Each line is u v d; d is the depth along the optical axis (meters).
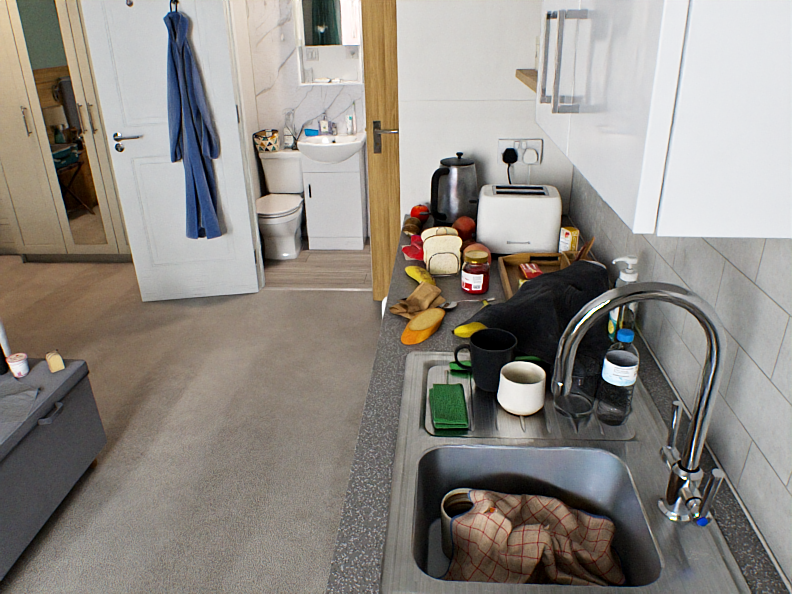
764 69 0.420
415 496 0.886
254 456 2.339
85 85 3.738
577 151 0.690
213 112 3.268
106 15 2.982
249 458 2.328
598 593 0.720
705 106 0.435
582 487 0.998
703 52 0.419
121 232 4.171
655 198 0.470
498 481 1.007
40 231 4.228
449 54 1.927
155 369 2.950
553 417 1.060
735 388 0.881
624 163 0.508
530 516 0.952
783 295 0.755
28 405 1.882
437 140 2.051
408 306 1.408
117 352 3.113
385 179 3.271
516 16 1.860
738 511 0.834
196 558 1.884
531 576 0.843
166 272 3.612
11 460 1.765
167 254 3.567
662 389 1.121
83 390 2.147
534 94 1.959
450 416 1.046
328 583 0.749
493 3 1.849
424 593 0.729
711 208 0.468
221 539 1.956
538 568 0.870
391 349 1.287
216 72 3.175
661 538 0.794
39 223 4.201
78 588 1.777
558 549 0.861
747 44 0.414
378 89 3.067
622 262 1.470
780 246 0.763
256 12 4.038
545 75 0.749
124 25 3.010
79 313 3.555
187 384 2.820
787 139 0.440
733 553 0.767
